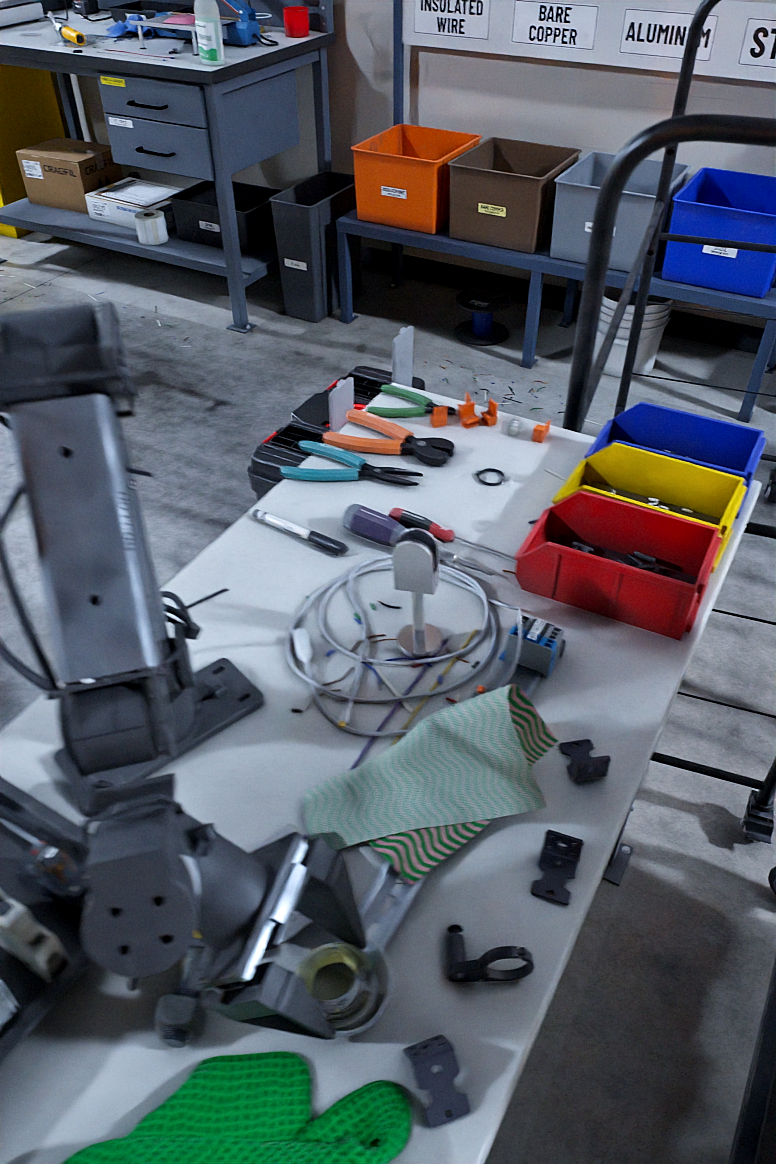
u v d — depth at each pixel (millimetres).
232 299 3362
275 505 1094
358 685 867
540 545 1008
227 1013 570
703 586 867
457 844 725
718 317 3247
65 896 667
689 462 1028
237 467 2716
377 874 713
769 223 2533
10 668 2083
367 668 884
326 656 897
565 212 2810
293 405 2997
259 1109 582
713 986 1508
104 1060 608
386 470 1133
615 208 1095
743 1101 1246
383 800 761
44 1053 612
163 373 3175
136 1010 633
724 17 2638
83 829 494
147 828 492
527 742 747
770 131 982
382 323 3472
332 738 818
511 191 2857
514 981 647
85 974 653
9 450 2798
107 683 522
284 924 556
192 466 2722
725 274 2680
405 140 3299
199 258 3473
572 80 3021
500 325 3431
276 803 765
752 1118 1213
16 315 568
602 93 2998
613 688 862
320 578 989
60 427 517
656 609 899
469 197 2942
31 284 3787
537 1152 1324
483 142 3085
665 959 1544
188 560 2379
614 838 738
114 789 562
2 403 519
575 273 2882
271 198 3226
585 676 874
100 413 521
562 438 1205
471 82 3193
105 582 528
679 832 1735
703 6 1890
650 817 1762
